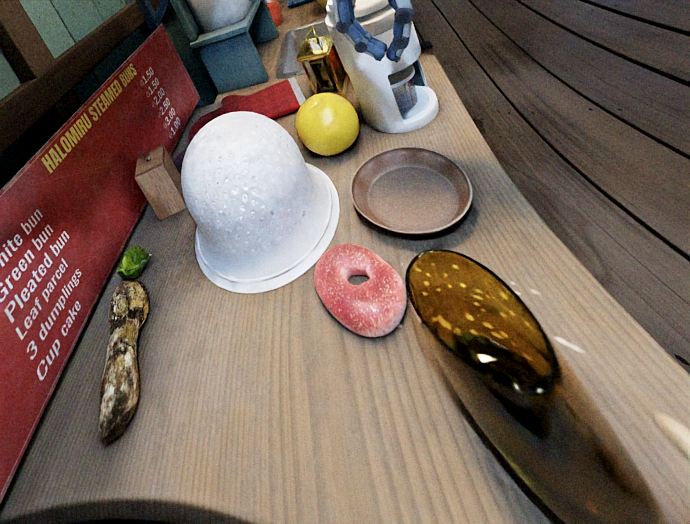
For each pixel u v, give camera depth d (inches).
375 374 15.75
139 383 19.14
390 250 18.97
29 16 34.85
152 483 16.82
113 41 41.41
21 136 30.71
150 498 16.68
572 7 87.32
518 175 57.19
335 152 25.42
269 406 16.32
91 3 42.97
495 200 19.27
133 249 24.28
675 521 13.69
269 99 35.40
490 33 89.54
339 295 17.06
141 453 17.49
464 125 23.93
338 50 26.07
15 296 19.54
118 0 47.65
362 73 25.03
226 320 19.39
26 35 31.80
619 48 73.33
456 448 14.42
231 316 19.45
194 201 21.01
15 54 31.00
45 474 19.11
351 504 14.45
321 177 24.53
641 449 14.22
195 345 19.11
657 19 77.66
